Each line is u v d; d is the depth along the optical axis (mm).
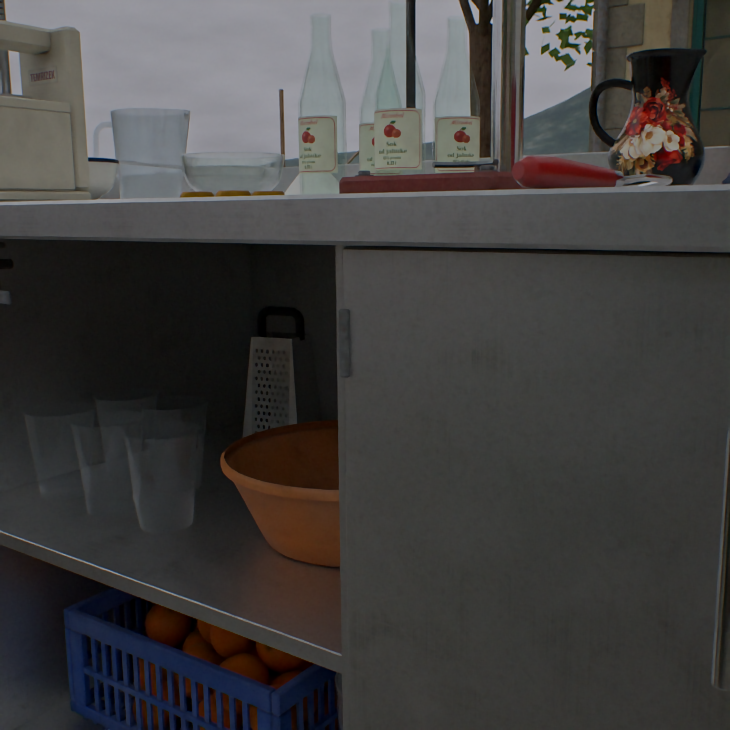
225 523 1056
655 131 910
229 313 1508
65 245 1231
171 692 1125
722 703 514
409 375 611
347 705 718
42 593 1255
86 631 1207
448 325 586
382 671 666
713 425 493
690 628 519
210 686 1072
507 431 571
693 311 490
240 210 652
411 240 567
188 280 1424
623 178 621
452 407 594
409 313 603
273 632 786
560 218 505
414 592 637
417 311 599
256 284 1538
